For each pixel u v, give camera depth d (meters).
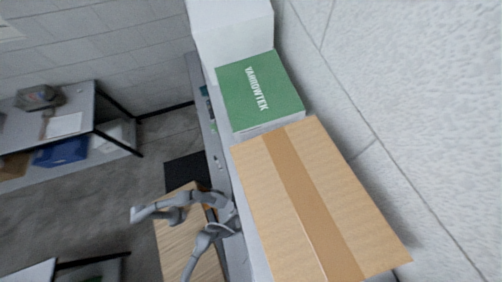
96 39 1.879
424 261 0.324
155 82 2.436
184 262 1.377
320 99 0.470
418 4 0.214
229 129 0.580
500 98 0.179
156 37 1.986
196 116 2.866
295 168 0.350
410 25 0.226
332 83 0.400
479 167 0.208
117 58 2.069
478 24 0.178
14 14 1.628
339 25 0.333
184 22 1.936
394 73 0.259
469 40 0.185
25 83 2.082
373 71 0.290
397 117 0.275
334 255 0.294
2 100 2.143
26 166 2.576
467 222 0.239
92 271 2.020
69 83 2.181
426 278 0.335
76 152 2.438
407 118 0.261
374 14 0.264
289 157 0.360
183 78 2.496
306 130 0.380
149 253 2.184
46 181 2.672
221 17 0.502
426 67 0.222
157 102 2.730
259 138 0.383
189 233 1.446
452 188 0.239
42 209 2.523
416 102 0.244
